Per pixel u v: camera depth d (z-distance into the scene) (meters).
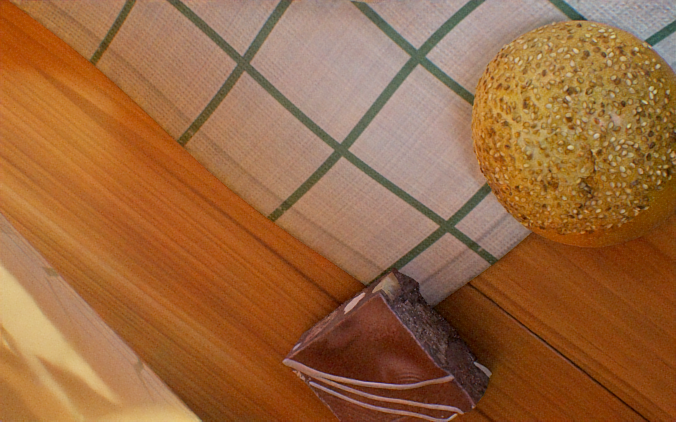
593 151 0.371
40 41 0.464
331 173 0.446
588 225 0.387
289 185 0.453
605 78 0.368
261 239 0.468
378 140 0.434
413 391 0.445
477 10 0.404
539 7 0.396
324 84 0.432
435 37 0.412
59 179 0.488
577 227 0.389
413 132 0.429
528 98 0.375
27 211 0.500
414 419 0.451
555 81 0.371
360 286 0.462
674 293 0.422
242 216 0.467
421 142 0.429
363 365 0.448
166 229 0.481
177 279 0.489
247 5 0.429
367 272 0.457
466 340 0.457
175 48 0.445
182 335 0.499
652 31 0.387
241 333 0.489
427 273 0.449
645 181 0.374
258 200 0.460
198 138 0.457
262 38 0.433
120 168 0.476
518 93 0.377
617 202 0.378
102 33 0.452
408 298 0.447
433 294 0.452
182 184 0.470
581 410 0.453
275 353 0.488
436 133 0.426
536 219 0.393
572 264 0.431
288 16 0.426
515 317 0.447
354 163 0.441
